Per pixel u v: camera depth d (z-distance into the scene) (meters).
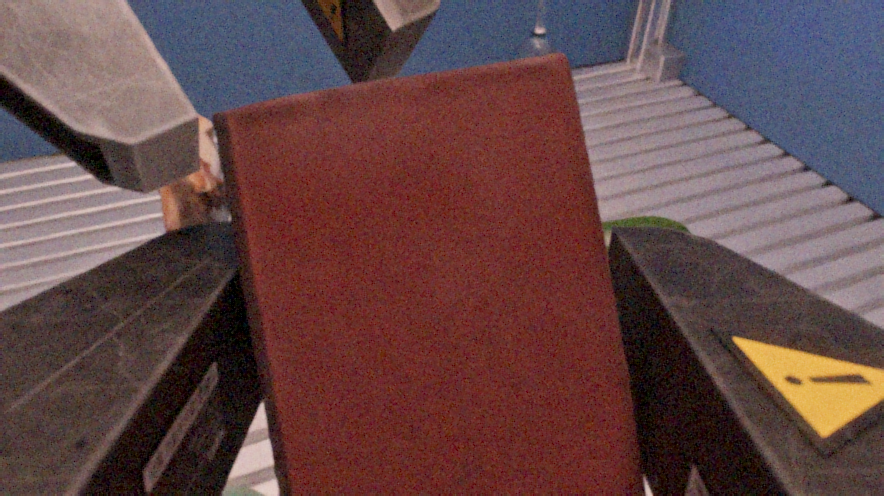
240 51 0.693
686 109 0.798
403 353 0.086
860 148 0.641
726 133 0.762
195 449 0.074
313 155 0.086
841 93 0.646
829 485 0.053
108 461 0.055
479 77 0.087
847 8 0.620
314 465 0.086
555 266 0.088
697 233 0.610
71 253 0.569
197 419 0.074
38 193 0.632
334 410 0.086
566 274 0.088
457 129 0.087
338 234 0.086
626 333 0.098
